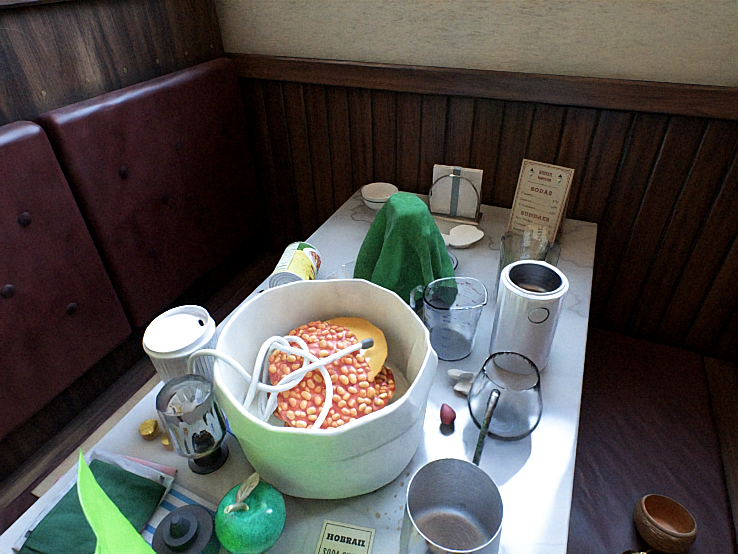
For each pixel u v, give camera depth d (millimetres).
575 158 1042
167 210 1089
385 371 662
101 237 951
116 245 982
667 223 1041
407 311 630
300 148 1325
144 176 1009
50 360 901
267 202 1490
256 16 1164
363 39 1089
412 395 517
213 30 1177
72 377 953
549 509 546
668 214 1028
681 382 1044
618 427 953
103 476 571
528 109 1025
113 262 988
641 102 918
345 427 474
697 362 1091
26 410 878
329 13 1088
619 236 1098
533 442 619
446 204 1104
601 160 1022
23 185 788
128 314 1069
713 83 874
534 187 980
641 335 1217
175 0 1055
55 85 857
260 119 1325
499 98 1020
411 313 620
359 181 1306
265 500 486
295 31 1145
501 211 1137
